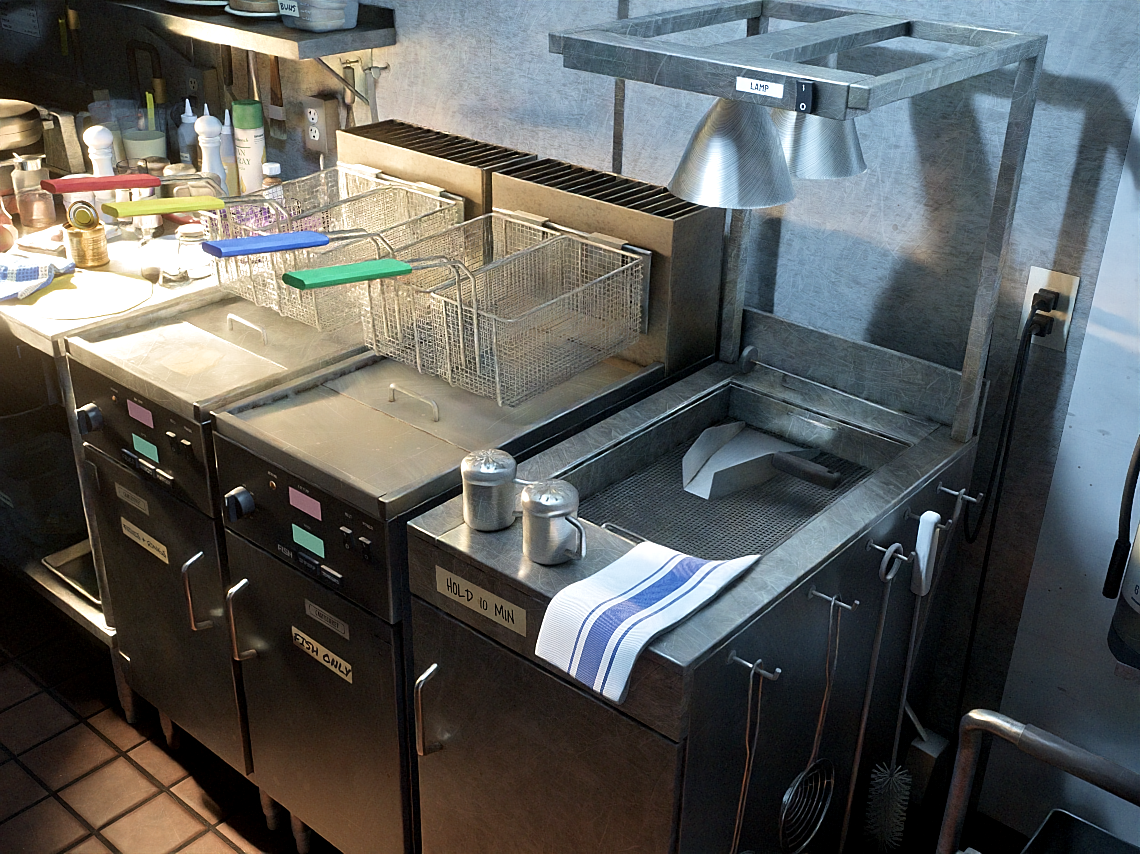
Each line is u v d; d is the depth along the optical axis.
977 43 1.643
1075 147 1.732
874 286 2.013
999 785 2.183
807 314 2.116
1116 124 1.686
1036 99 1.745
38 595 3.017
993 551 2.033
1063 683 2.030
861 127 1.934
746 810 1.640
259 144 2.744
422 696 1.679
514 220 2.126
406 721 1.829
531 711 1.582
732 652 1.444
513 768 1.652
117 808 2.396
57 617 2.941
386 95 2.624
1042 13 1.701
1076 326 1.816
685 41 2.092
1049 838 2.078
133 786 2.449
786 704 1.630
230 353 2.098
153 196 2.590
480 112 2.461
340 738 1.938
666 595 1.472
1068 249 1.786
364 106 2.682
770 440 1.986
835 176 1.611
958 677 2.163
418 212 2.287
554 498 1.507
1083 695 2.014
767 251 2.126
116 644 2.488
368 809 1.956
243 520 1.906
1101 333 1.796
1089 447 1.866
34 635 2.875
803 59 1.512
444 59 2.477
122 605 2.320
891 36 1.665
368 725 1.867
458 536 1.595
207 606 2.088
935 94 1.838
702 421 2.004
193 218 2.685
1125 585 1.733
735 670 1.473
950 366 1.972
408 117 2.602
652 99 2.177
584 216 2.065
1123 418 1.817
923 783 1.989
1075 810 2.097
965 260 1.895
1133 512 1.855
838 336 1.983
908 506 1.748
